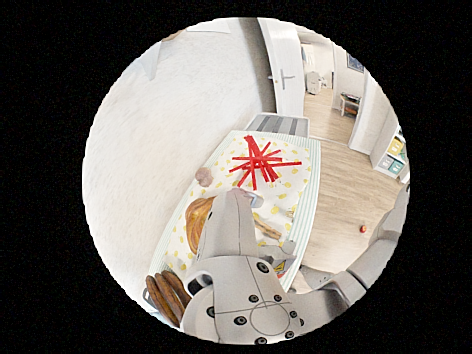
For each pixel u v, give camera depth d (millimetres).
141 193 232
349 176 1072
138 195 223
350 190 982
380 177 881
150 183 256
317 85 2646
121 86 85
